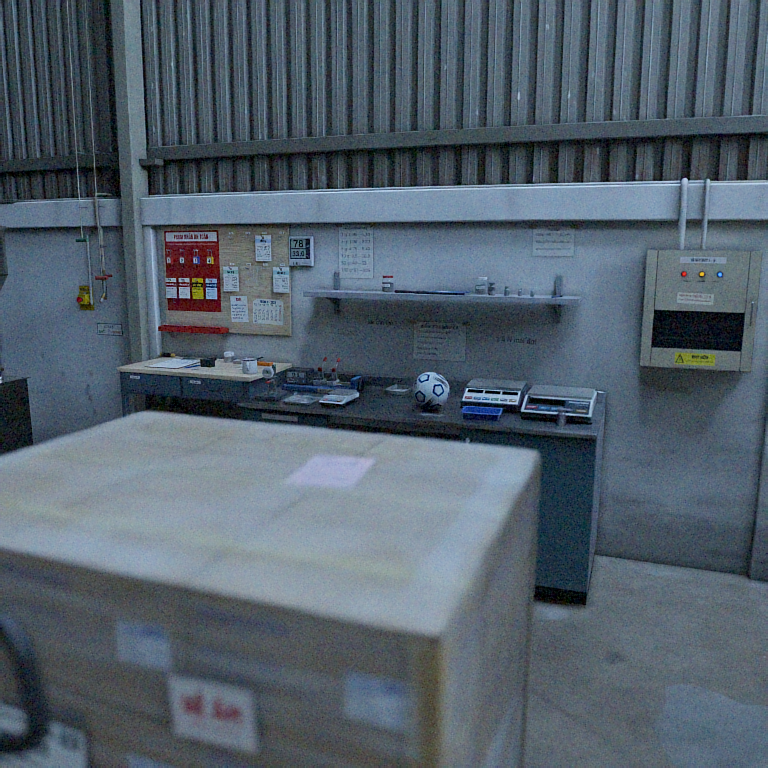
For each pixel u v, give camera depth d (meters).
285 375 3.957
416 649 0.918
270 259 4.126
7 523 1.265
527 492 1.599
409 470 1.586
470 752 1.172
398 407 3.521
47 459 1.654
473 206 3.638
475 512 1.330
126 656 1.111
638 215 3.370
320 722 1.001
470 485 1.487
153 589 1.067
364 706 0.968
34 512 1.316
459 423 3.220
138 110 4.268
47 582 1.146
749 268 3.161
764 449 3.374
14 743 0.819
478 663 1.183
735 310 3.212
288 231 4.077
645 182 3.410
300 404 3.571
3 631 0.788
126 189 4.295
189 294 4.368
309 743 1.015
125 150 4.248
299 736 1.019
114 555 1.138
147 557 1.132
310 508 1.352
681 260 3.254
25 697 0.793
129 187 4.285
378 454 1.703
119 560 1.120
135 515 1.311
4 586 1.185
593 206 3.434
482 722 1.260
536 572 3.245
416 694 0.931
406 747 0.952
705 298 3.247
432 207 3.714
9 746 0.822
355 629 0.952
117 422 2.003
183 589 1.050
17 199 4.720
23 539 1.196
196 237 4.295
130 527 1.249
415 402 3.439
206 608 1.037
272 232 4.113
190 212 4.234
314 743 1.012
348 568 1.095
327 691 0.987
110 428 1.940
